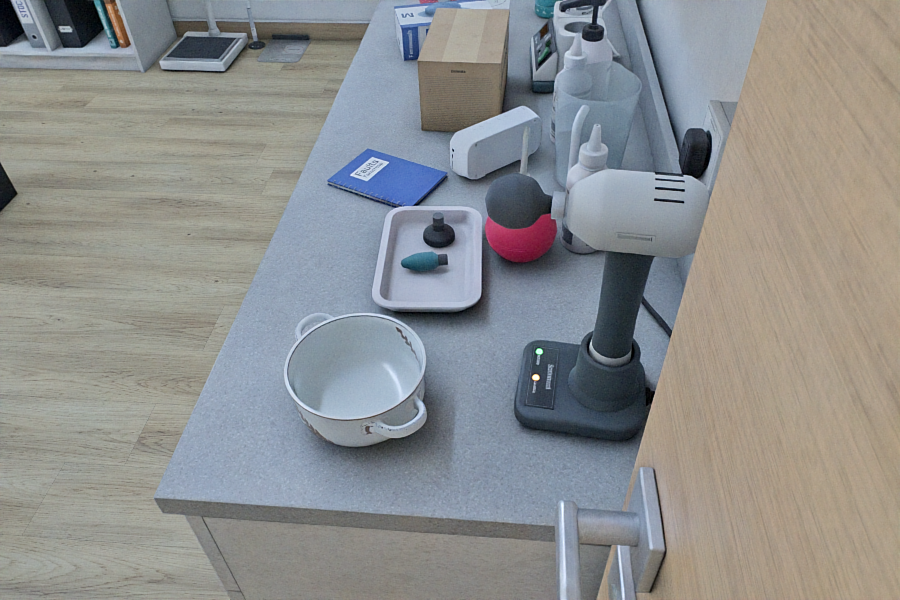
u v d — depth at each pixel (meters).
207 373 1.951
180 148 2.871
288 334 0.797
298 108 3.107
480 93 1.077
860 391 0.172
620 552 0.452
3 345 2.051
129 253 2.361
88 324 2.109
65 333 2.082
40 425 1.830
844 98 0.187
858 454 0.172
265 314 0.822
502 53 1.066
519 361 0.758
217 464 0.669
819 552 0.190
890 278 0.161
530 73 1.284
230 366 0.762
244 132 2.958
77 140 2.938
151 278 2.261
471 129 0.998
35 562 1.549
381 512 0.627
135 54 3.353
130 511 1.637
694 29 0.963
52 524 1.617
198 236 2.423
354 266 0.884
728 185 0.284
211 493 0.645
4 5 3.415
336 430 0.640
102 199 2.606
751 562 0.240
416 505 0.631
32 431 1.816
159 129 2.993
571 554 0.373
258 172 2.721
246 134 2.945
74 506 1.650
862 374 0.171
